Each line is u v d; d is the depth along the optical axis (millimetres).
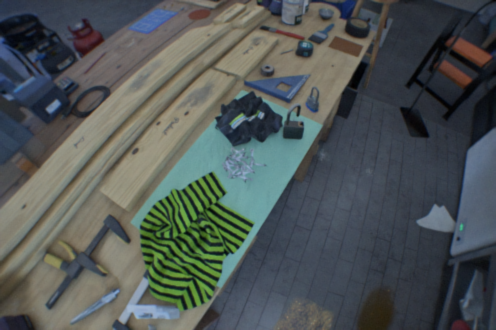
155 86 801
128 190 673
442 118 1883
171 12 1228
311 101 799
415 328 1192
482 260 1080
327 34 1039
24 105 832
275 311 1269
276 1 1076
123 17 2684
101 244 629
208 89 843
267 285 1332
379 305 1262
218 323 1240
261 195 694
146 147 738
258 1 1118
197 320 551
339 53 987
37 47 1703
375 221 1487
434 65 1899
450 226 1451
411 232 1448
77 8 2899
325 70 931
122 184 682
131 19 2643
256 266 1379
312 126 800
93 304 537
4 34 1739
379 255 1392
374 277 1336
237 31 1016
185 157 750
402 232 1450
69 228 648
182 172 727
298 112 715
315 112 829
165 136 755
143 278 583
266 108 801
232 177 706
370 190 1582
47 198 604
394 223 1478
